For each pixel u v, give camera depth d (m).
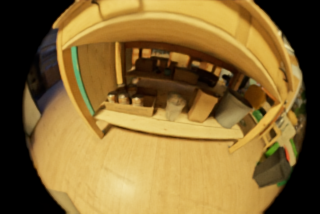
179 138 0.686
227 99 0.460
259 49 0.065
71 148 0.341
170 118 0.536
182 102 0.703
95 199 0.157
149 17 0.083
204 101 0.423
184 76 0.872
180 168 0.487
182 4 0.054
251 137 0.391
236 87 0.666
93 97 0.536
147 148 0.573
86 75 0.387
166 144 0.626
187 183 0.400
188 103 0.708
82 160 0.331
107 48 0.488
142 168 0.451
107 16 0.059
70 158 0.276
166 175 0.438
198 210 0.218
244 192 0.216
